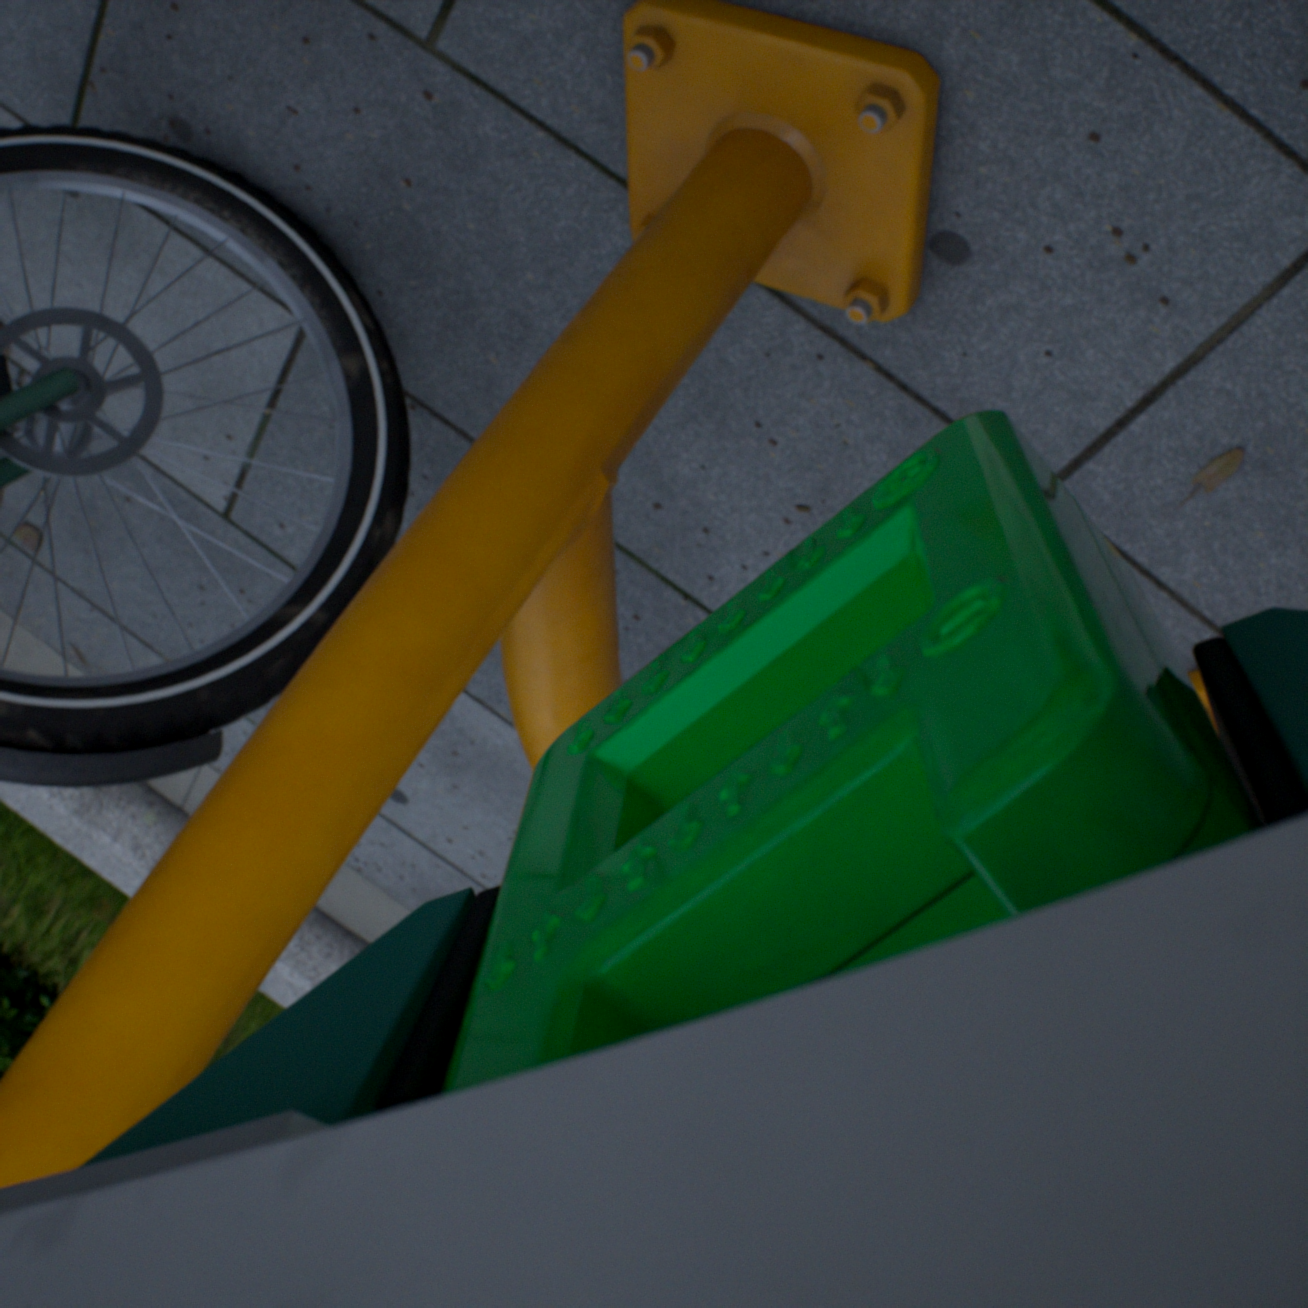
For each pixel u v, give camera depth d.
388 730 0.990
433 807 2.369
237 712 1.436
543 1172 0.054
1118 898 0.056
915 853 0.087
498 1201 0.054
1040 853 0.075
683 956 0.090
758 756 0.096
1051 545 0.091
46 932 3.096
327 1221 0.057
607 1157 0.054
